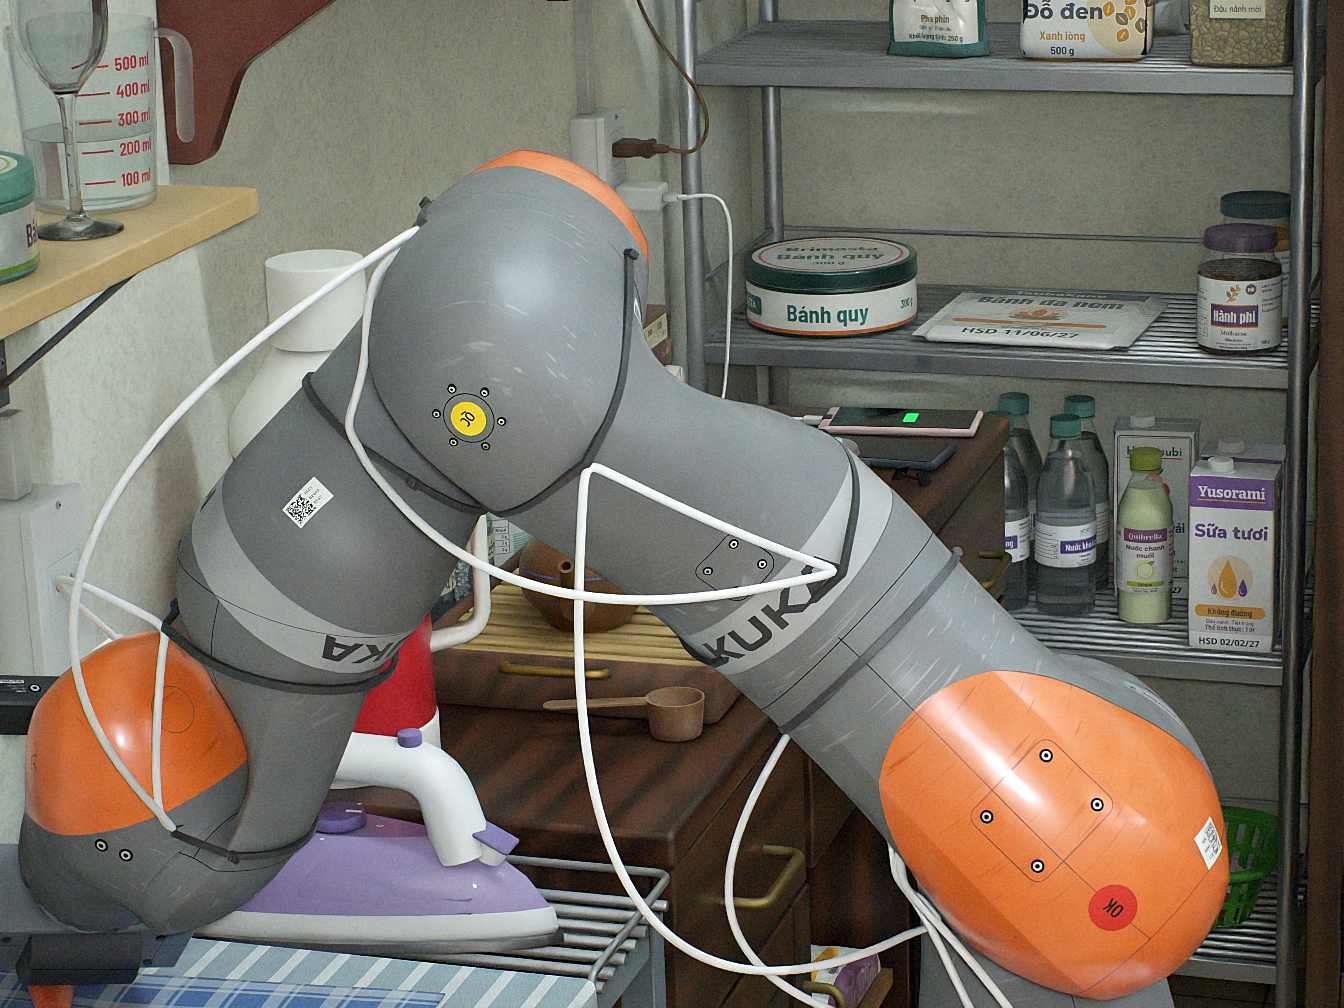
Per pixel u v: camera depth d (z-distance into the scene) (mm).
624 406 1646
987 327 3580
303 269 2363
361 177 2812
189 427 2521
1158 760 1744
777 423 1730
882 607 1722
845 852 3151
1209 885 1737
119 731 1847
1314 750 3443
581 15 3299
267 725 1808
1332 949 3501
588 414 1634
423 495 1766
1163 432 3702
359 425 1762
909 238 3900
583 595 1629
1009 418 3675
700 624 1732
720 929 2472
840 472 1732
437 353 1626
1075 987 1748
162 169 2453
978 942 1770
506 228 1659
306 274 2359
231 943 2177
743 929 2533
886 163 3882
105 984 2118
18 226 1943
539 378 1622
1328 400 3333
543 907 2205
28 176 1950
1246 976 3640
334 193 2759
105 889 1890
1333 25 3225
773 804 2596
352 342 1782
